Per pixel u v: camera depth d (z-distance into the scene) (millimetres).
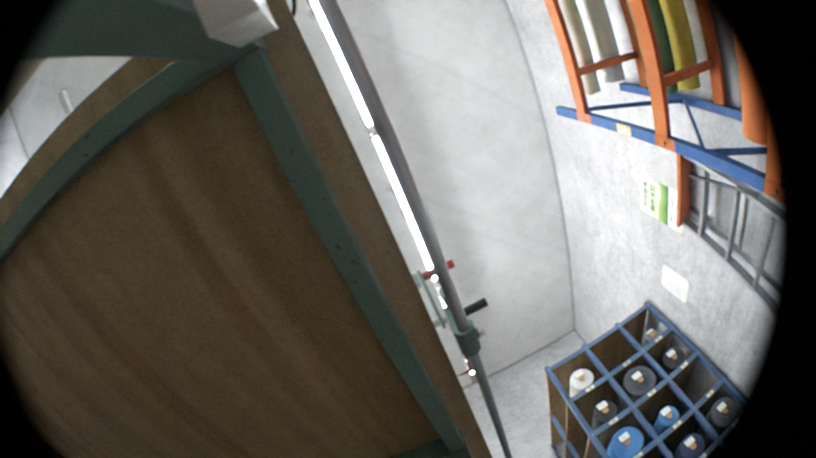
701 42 982
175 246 525
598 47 1492
